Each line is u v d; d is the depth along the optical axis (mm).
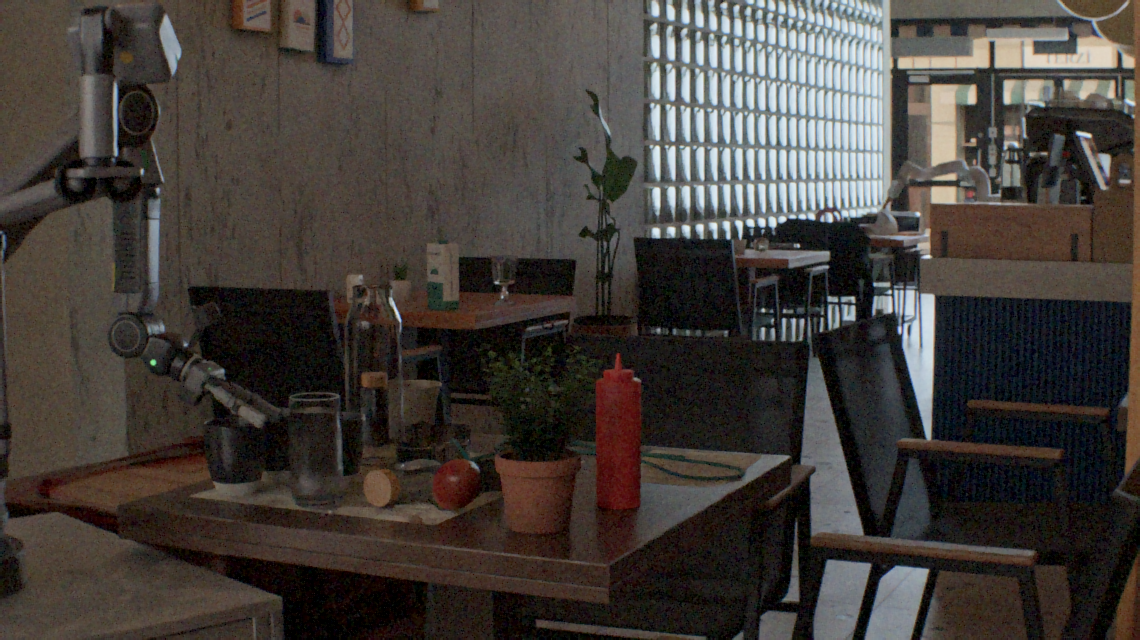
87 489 3197
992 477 4542
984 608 4045
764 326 7411
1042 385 4447
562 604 2573
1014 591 4201
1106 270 4331
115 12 1308
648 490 2030
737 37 8479
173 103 4280
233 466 1968
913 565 2095
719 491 2020
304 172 4876
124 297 1936
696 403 2891
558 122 6502
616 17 6996
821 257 7642
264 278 4710
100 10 1297
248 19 4515
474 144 5862
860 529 4990
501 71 6031
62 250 4205
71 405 4243
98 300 4162
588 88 6755
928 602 3468
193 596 1731
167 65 1356
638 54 7237
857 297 9556
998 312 4489
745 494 2070
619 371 1921
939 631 3852
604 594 1657
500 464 1790
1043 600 4100
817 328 9812
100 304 4160
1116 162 4308
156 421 4272
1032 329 4449
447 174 5690
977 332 4518
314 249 4945
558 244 6548
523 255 6263
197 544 1880
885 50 11454
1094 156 4860
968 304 4527
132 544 1971
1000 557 2027
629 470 1914
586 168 6768
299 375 4237
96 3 4078
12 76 4237
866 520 3002
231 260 4557
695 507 1926
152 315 1974
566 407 1780
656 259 7099
